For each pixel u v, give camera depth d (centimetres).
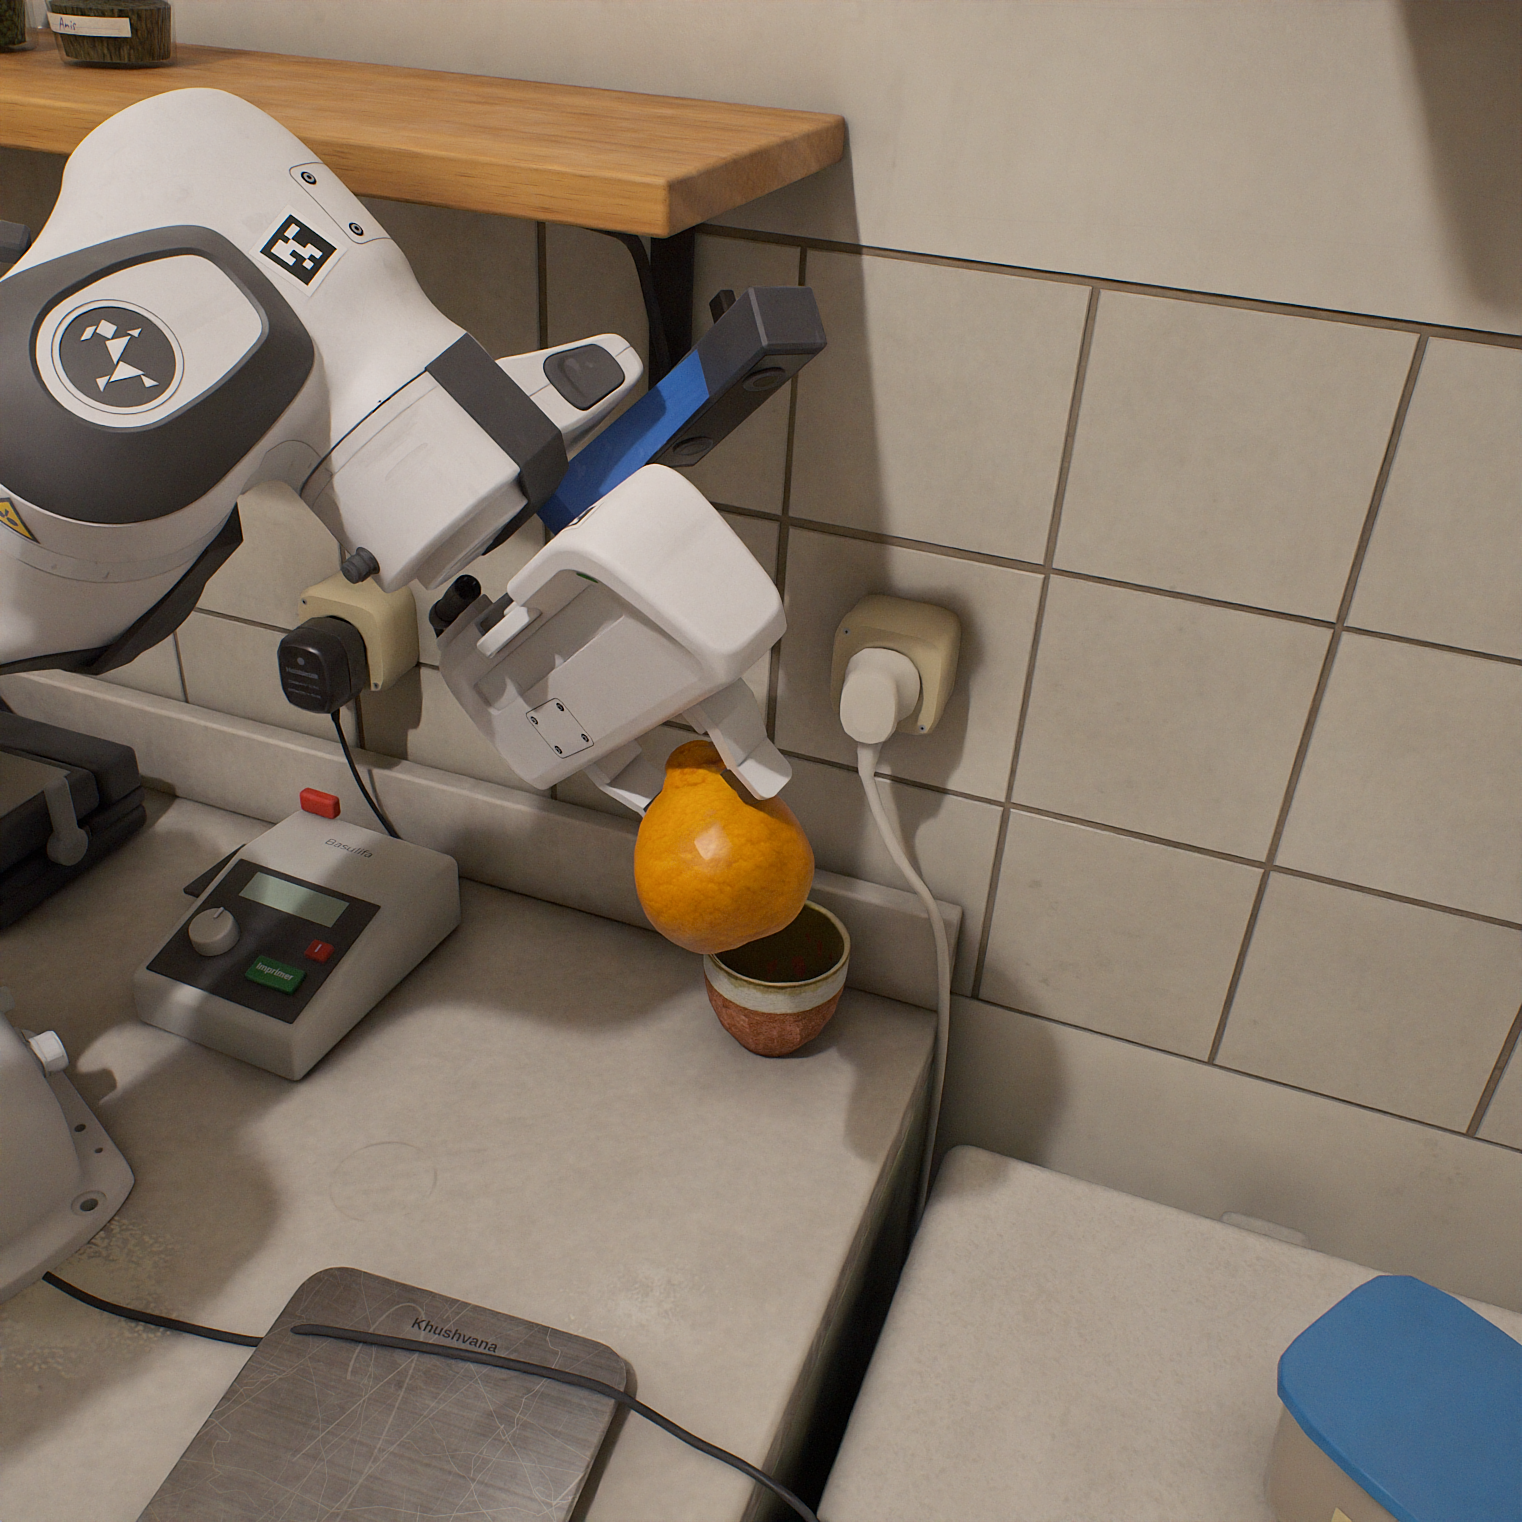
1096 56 65.1
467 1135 81.2
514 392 50.9
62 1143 73.6
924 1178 98.3
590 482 55.6
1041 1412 73.9
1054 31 65.2
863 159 70.9
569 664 53.2
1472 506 68.5
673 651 47.7
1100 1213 85.4
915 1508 69.1
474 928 97.0
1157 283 68.7
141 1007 86.5
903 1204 96.3
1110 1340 77.8
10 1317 69.4
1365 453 69.1
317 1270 72.8
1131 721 80.2
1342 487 70.2
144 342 44.1
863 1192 79.3
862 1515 68.6
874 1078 86.9
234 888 89.7
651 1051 87.8
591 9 72.0
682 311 77.2
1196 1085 90.5
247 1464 62.0
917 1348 76.7
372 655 92.0
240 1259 73.1
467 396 50.1
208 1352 68.5
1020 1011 92.9
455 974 92.9
